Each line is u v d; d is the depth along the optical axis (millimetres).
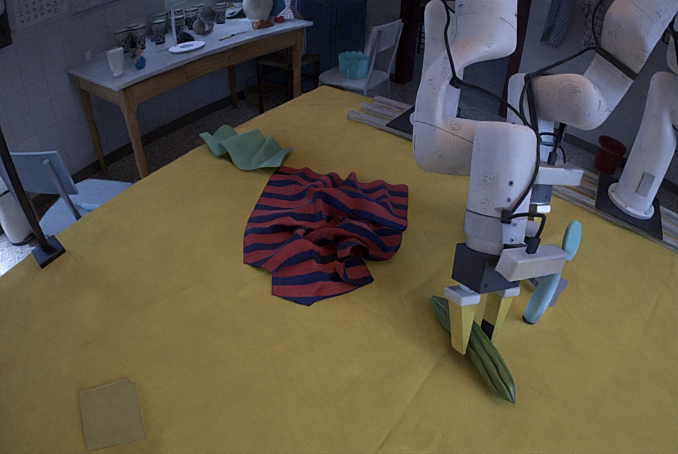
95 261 600
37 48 1580
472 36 444
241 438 403
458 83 452
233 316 539
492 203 421
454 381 471
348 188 755
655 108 590
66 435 363
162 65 1601
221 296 565
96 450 358
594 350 496
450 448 400
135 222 682
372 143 924
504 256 387
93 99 2055
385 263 630
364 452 398
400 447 403
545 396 446
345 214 695
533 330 530
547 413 426
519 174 408
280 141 919
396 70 3458
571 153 2706
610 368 469
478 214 435
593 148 2715
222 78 2871
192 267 606
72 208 1031
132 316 522
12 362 423
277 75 3037
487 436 409
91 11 1745
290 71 2501
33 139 1800
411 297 578
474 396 453
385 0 3125
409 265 628
